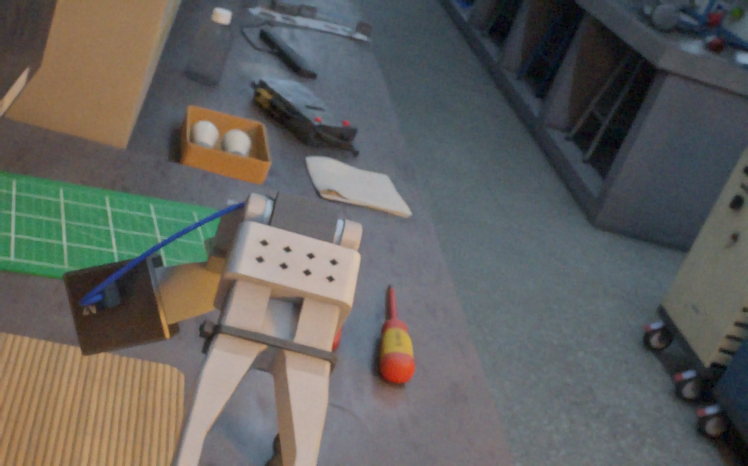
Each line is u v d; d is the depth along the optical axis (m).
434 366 1.066
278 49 2.175
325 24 2.575
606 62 5.238
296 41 2.337
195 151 1.443
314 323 0.427
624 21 4.544
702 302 3.175
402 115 5.020
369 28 2.584
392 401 0.977
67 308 0.937
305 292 0.427
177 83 1.787
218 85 1.852
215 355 0.409
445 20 7.789
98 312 0.478
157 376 0.881
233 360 0.410
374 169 1.715
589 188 4.578
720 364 3.114
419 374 1.041
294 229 0.449
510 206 4.304
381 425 0.934
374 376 1.008
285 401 0.414
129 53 1.340
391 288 1.176
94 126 1.380
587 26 5.151
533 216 4.285
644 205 4.409
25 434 0.758
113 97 1.364
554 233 4.178
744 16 4.579
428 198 4.063
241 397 0.901
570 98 5.308
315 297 0.430
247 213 0.450
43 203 1.103
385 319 1.126
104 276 0.478
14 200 1.087
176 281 0.485
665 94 4.188
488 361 2.975
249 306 0.422
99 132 1.384
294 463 0.394
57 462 0.742
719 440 2.998
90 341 0.479
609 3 4.771
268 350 0.422
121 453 0.775
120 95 1.364
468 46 7.155
